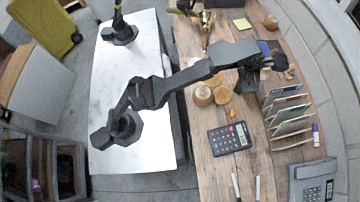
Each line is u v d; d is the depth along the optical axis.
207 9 0.768
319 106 0.488
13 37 2.142
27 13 1.237
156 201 1.248
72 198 0.993
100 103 0.832
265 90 0.564
